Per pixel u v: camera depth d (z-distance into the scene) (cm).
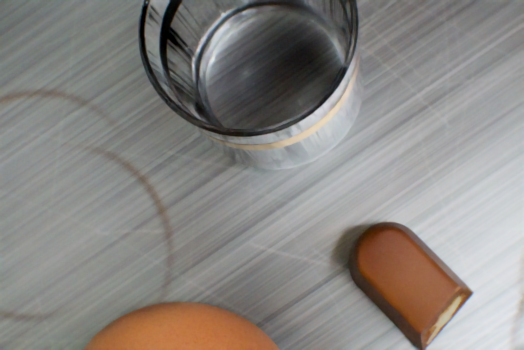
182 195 28.5
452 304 26.0
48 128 29.3
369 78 28.3
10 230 29.0
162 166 28.7
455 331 27.0
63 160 29.1
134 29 29.4
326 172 28.1
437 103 27.9
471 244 27.2
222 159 28.5
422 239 27.4
